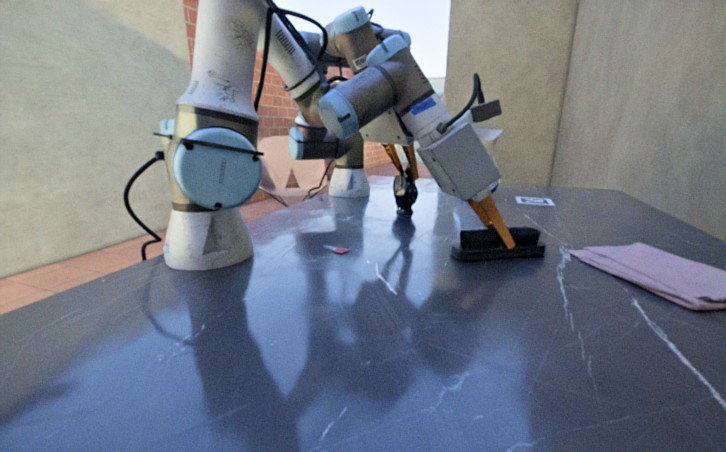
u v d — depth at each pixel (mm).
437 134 501
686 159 1000
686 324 372
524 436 234
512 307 403
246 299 413
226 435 231
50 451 218
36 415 245
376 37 624
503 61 3208
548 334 351
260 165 394
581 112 2377
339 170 1028
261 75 448
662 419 249
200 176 362
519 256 557
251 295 423
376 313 386
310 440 229
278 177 3128
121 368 294
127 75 2915
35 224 2432
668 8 1225
